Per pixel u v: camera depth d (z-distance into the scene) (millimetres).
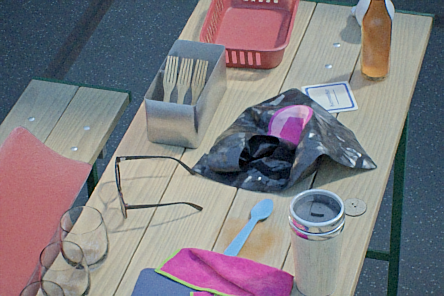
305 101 2515
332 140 2352
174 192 2330
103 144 2960
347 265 2168
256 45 2673
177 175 2366
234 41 2687
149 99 2418
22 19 4208
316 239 2013
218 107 2519
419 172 3538
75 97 3071
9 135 2834
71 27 4159
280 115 2423
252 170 2351
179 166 2386
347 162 2330
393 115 2478
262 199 2306
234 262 2153
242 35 2703
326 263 2055
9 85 3927
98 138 2946
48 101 3063
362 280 3227
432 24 2745
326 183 2332
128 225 2267
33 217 2678
